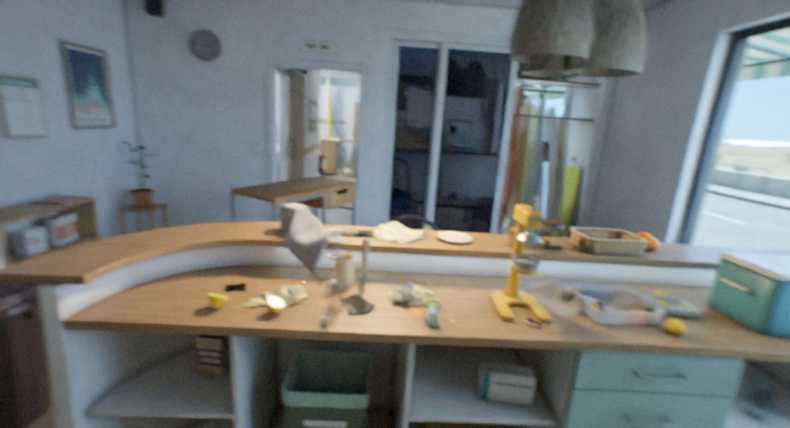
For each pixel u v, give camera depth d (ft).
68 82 11.331
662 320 5.110
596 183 15.547
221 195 15.273
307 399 4.934
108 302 4.653
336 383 5.905
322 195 10.797
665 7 12.310
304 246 5.735
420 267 6.164
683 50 11.457
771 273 4.837
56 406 4.485
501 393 5.177
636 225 13.045
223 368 5.357
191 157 14.891
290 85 17.698
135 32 13.798
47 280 4.192
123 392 4.960
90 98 12.224
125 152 14.059
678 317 5.226
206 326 4.300
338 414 5.016
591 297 5.423
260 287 5.301
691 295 5.977
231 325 4.335
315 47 14.056
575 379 4.635
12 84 9.738
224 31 13.862
